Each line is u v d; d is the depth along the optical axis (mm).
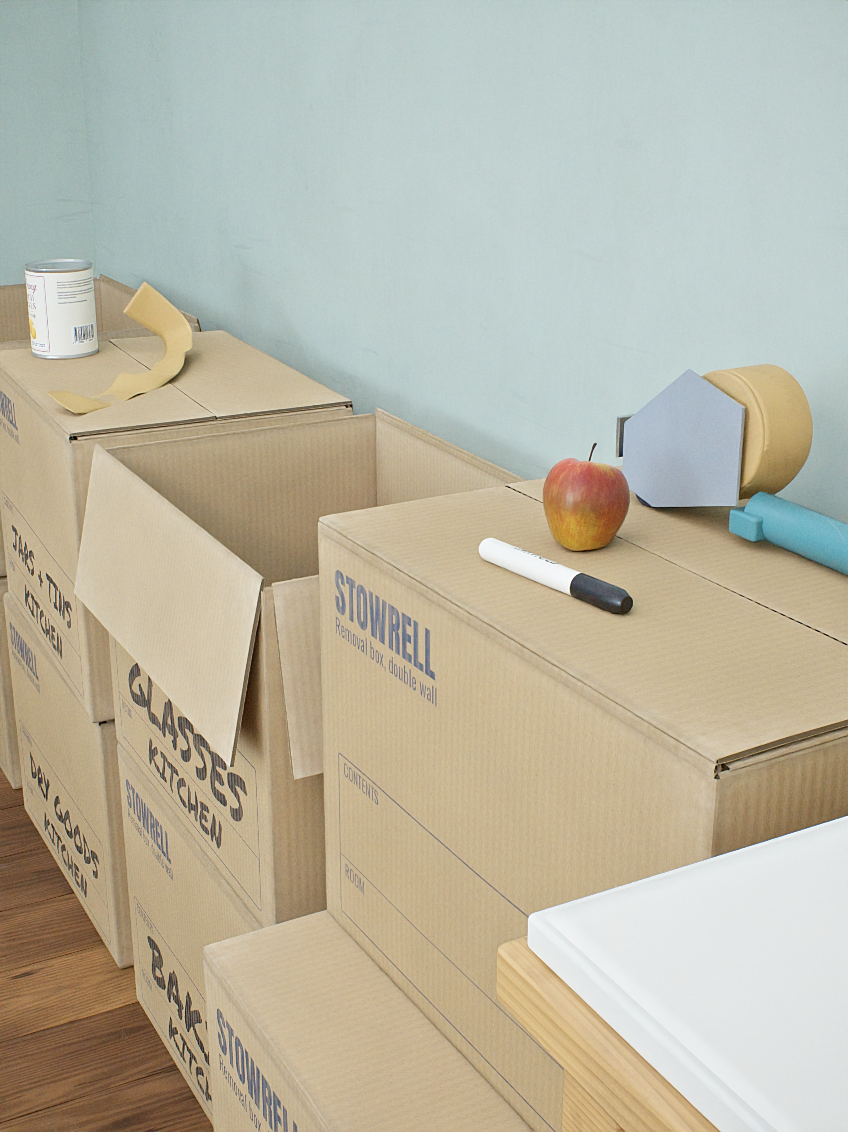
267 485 1704
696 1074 576
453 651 998
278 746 1276
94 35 2693
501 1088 1044
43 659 1978
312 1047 1101
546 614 962
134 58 2524
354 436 1738
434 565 1047
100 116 2736
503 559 1031
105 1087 1681
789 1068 576
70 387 1830
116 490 1532
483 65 1571
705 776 789
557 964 658
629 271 1406
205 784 1443
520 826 960
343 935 1233
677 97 1305
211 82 2240
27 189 2807
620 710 845
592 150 1427
